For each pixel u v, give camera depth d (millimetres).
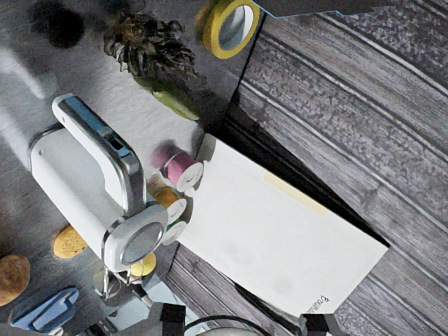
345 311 781
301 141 733
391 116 613
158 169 730
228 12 570
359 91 636
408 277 671
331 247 734
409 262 662
